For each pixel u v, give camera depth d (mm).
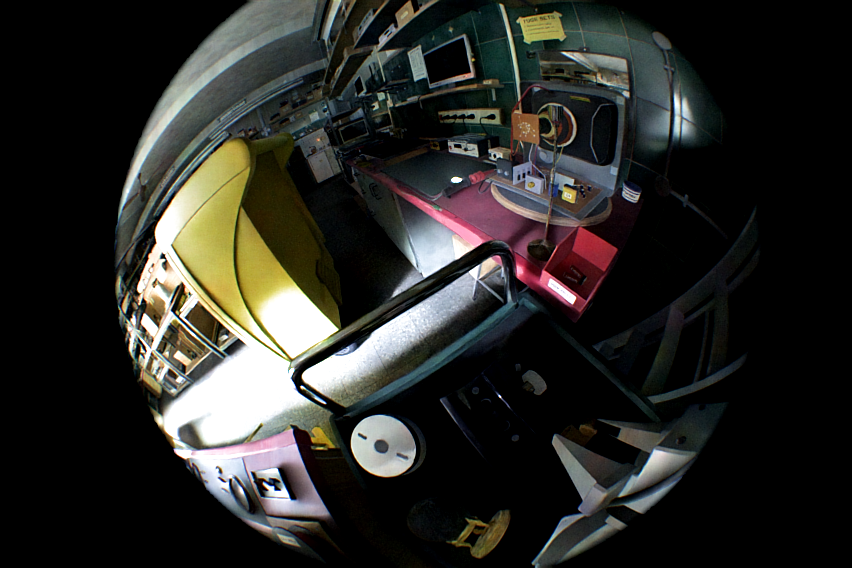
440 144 1133
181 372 645
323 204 3282
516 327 323
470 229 513
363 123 2599
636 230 586
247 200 531
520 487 134
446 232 1402
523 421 181
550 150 565
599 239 314
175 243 295
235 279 561
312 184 4493
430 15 485
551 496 105
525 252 421
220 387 888
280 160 918
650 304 611
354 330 207
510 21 397
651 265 562
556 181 475
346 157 1875
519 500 117
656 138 310
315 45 1470
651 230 512
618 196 525
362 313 1381
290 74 2007
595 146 387
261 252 597
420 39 839
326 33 758
